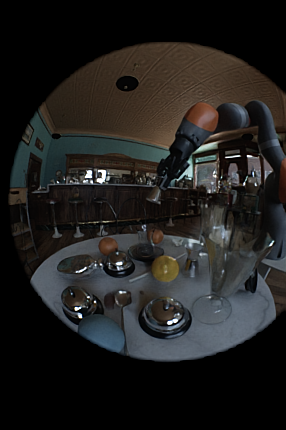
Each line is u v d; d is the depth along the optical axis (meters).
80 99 1.698
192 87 1.908
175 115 3.430
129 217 2.930
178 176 0.322
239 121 0.324
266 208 0.447
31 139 1.146
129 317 0.106
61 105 1.473
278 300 0.364
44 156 2.490
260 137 0.370
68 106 1.721
